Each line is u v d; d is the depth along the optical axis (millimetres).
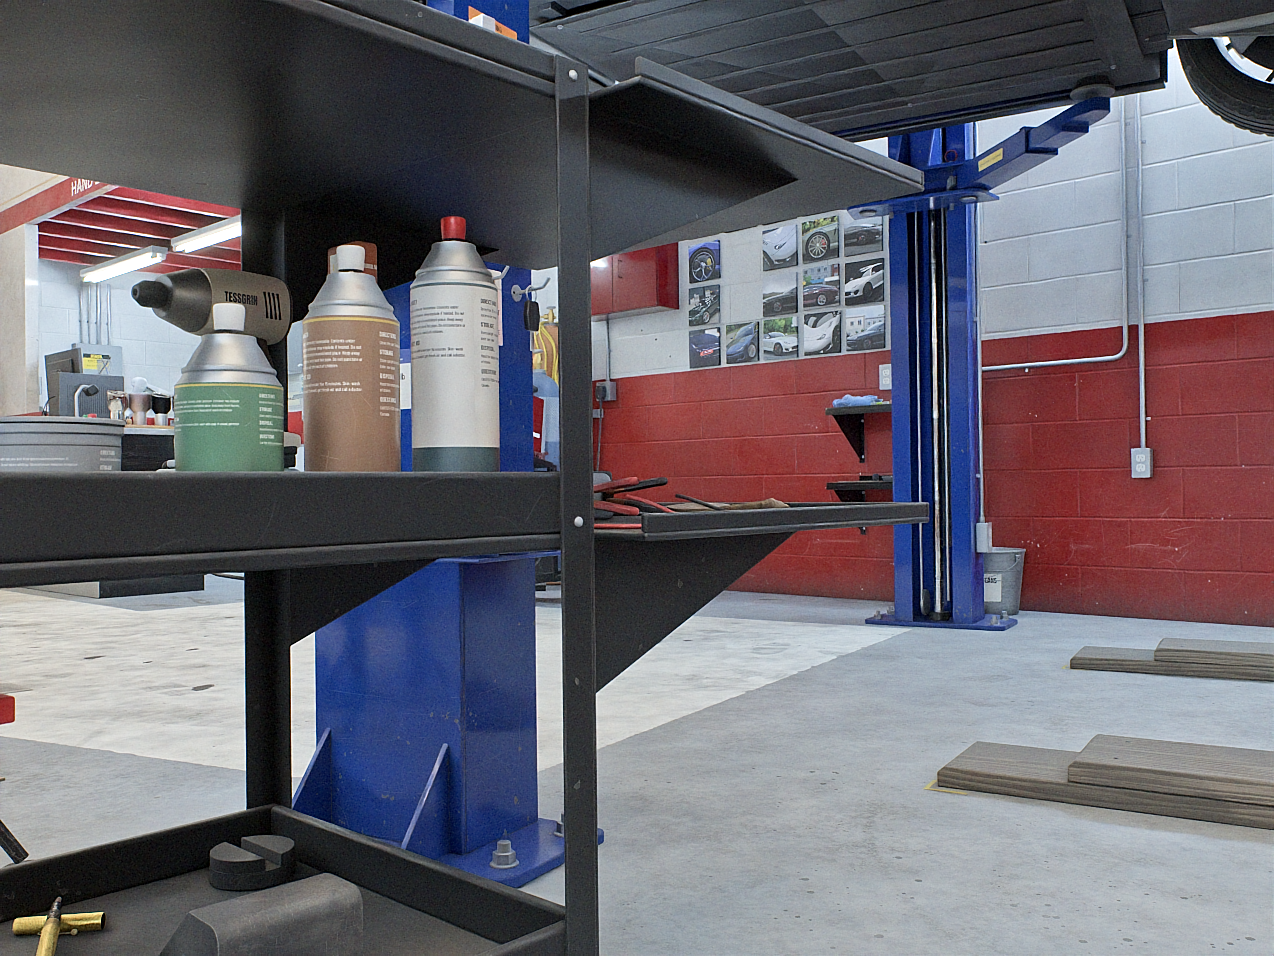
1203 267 4291
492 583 1697
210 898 993
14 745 2459
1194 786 1808
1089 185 4583
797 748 2339
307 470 752
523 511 788
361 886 1019
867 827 1796
